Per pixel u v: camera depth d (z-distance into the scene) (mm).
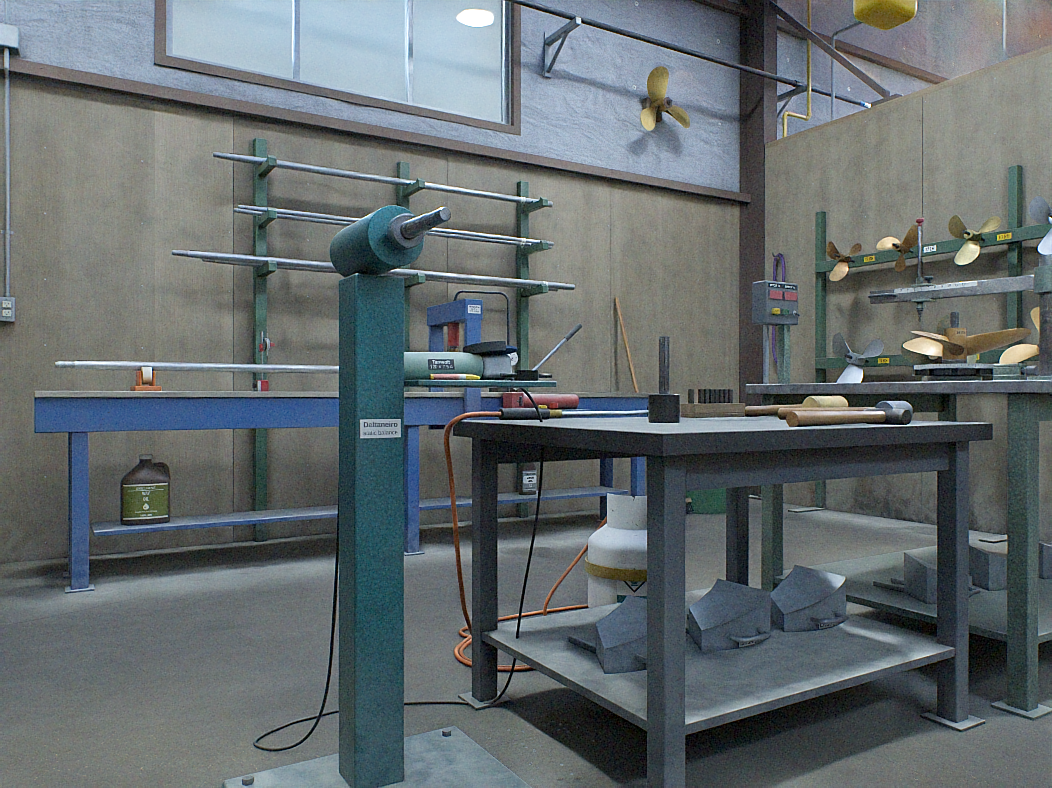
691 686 1600
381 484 1510
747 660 1758
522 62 5040
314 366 3755
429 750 1671
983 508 4475
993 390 1942
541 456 1872
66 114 3743
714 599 1934
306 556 3787
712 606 1910
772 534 2576
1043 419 1983
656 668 1402
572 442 1562
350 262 1525
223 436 4109
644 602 1823
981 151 4483
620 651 1688
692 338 5784
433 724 1852
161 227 3955
